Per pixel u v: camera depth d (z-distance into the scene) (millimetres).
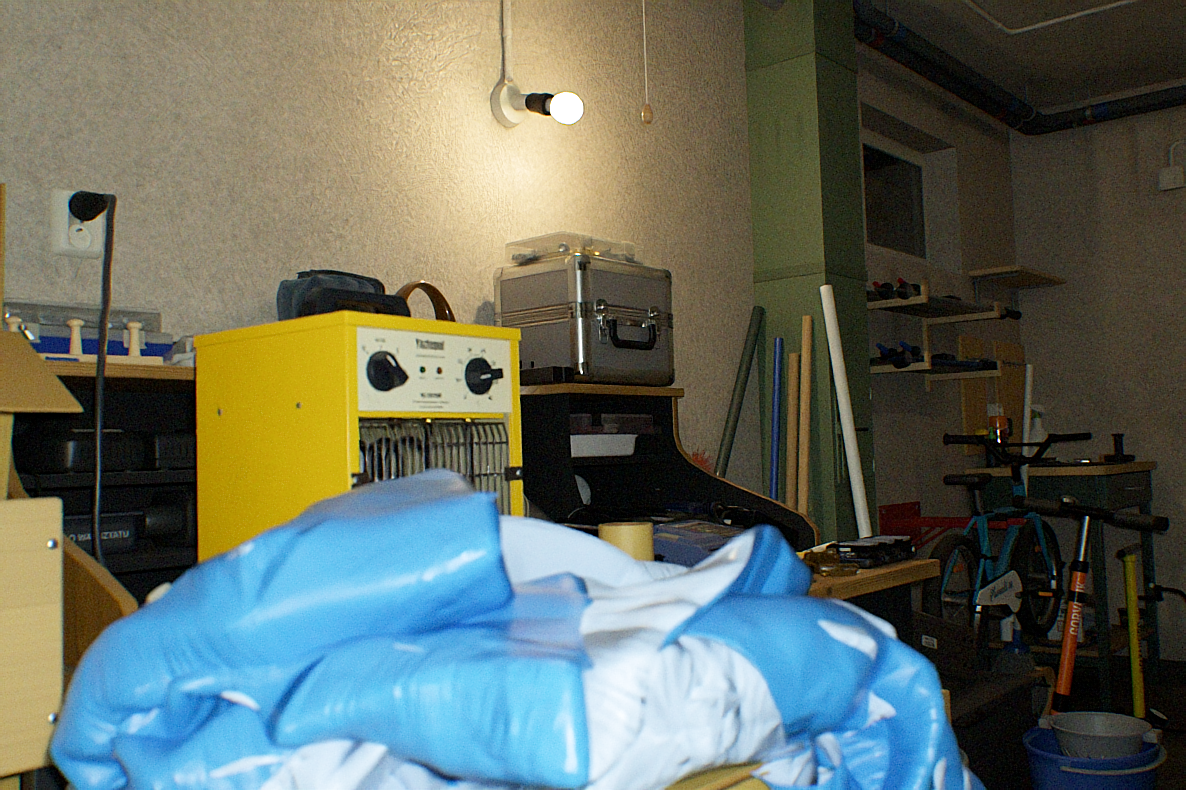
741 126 3074
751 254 3071
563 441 2026
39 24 1613
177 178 1764
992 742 2558
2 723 918
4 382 1047
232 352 1187
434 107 2197
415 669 638
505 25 2350
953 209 4257
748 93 3100
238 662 693
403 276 2109
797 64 2999
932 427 3925
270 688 685
